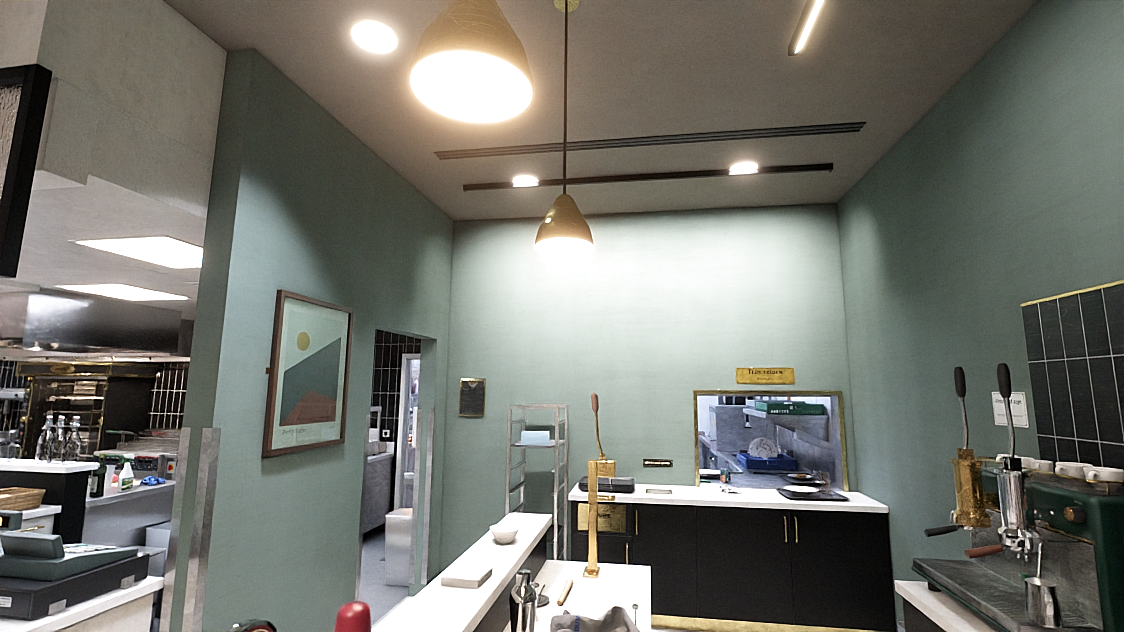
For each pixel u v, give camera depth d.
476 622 1.293
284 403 2.486
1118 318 1.687
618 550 3.621
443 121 2.984
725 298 4.251
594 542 2.126
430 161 3.511
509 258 4.610
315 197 2.766
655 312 4.327
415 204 3.971
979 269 2.413
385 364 6.248
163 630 1.988
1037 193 2.042
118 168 1.868
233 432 2.192
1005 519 1.624
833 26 2.176
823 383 4.031
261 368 2.359
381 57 2.407
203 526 2.033
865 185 3.660
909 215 3.053
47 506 3.175
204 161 2.239
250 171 2.310
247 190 2.291
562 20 2.158
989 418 2.357
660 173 3.670
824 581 3.383
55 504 3.212
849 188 3.915
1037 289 2.051
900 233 3.166
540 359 4.427
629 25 2.185
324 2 2.063
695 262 4.336
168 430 6.409
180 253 2.800
